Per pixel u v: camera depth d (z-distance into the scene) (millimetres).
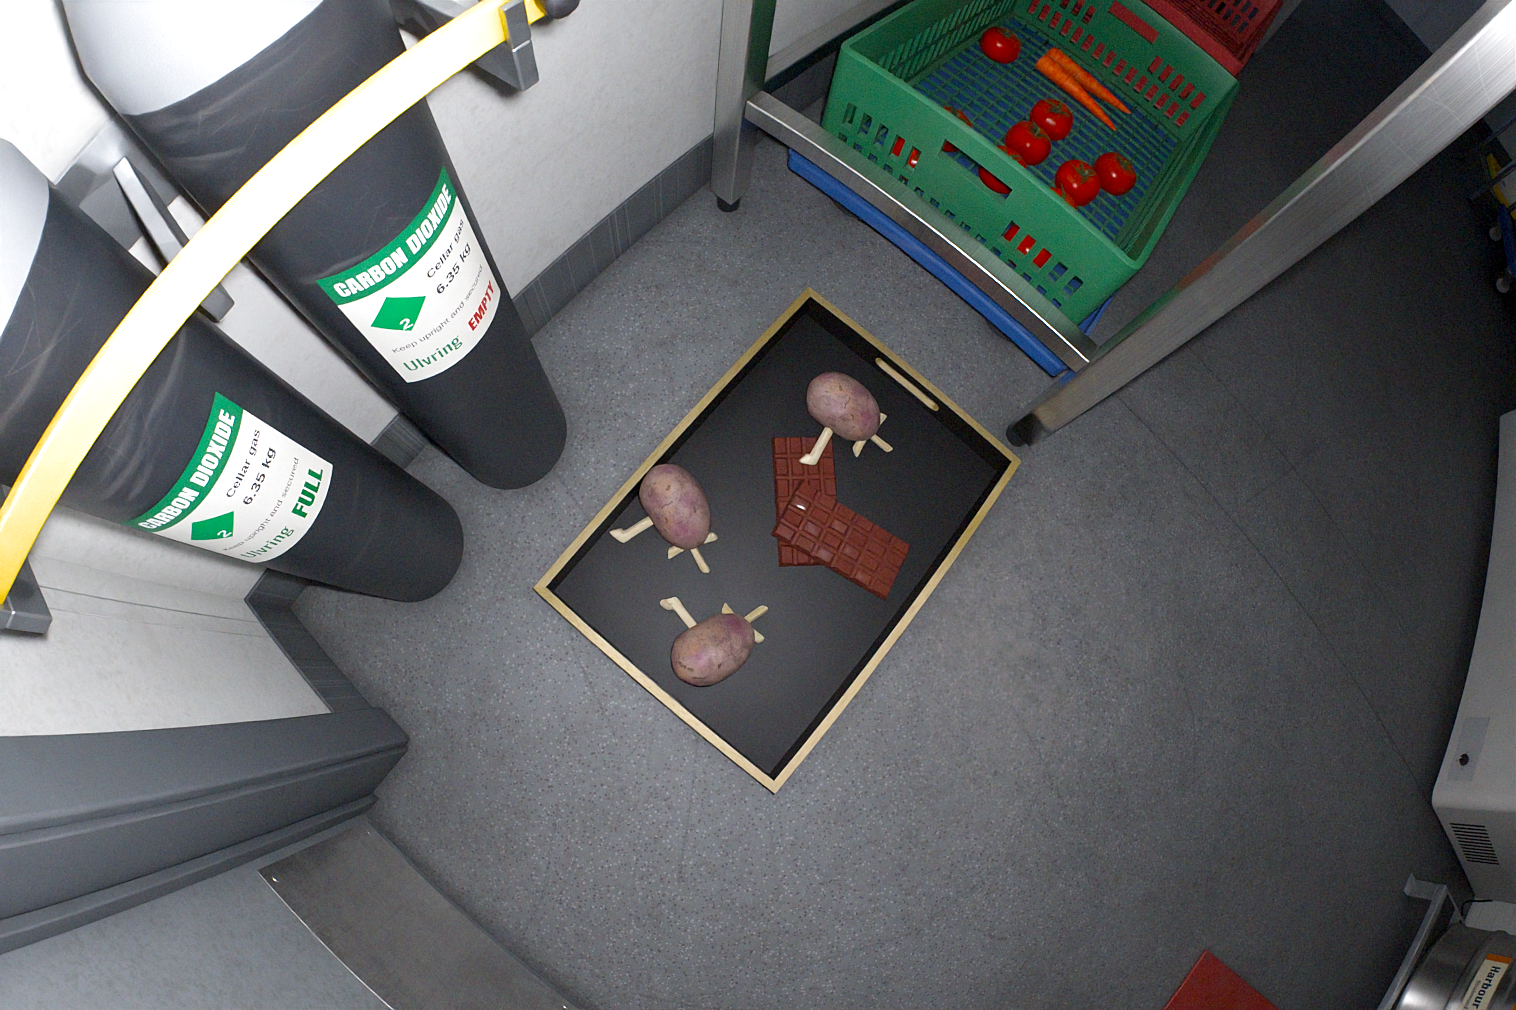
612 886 700
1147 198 808
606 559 775
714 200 893
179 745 338
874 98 629
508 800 711
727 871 714
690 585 776
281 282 311
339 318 353
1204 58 701
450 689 732
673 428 818
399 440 726
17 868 162
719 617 727
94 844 225
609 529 782
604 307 845
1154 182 819
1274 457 894
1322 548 870
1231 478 876
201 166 201
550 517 784
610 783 726
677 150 774
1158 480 861
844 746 755
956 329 879
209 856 370
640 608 766
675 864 711
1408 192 1188
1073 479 848
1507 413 956
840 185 757
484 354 486
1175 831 756
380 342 390
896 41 672
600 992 668
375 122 226
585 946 680
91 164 210
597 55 524
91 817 222
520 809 710
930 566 800
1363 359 978
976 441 816
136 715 330
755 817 730
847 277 882
